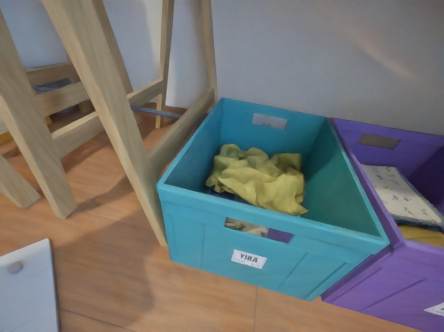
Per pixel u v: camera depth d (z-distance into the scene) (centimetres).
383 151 58.3
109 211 51.8
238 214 26.9
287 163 61.1
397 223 46.9
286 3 61.2
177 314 36.1
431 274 27.3
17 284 36.3
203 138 45.4
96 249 43.7
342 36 63.2
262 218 26.3
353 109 75.6
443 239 43.6
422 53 62.0
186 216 30.8
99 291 37.6
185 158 35.6
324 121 55.2
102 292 37.5
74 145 42.8
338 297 36.8
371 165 58.5
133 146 30.3
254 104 57.2
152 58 80.0
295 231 26.4
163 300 37.6
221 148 64.3
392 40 61.5
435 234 44.4
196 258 39.2
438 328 36.2
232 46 71.3
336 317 38.6
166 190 27.4
